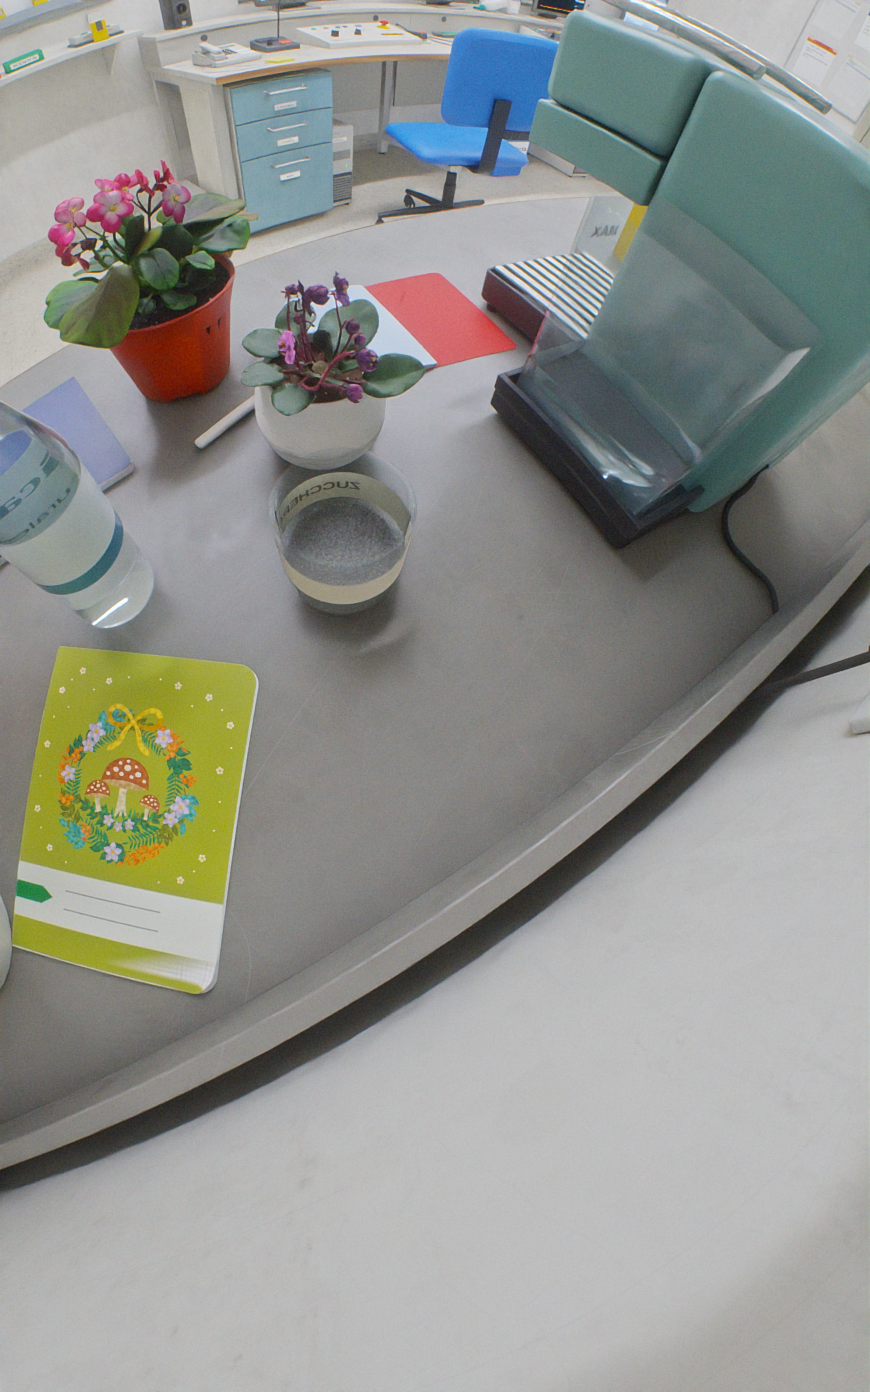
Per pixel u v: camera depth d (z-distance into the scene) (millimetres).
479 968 258
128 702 316
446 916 241
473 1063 174
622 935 193
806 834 151
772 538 344
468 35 589
